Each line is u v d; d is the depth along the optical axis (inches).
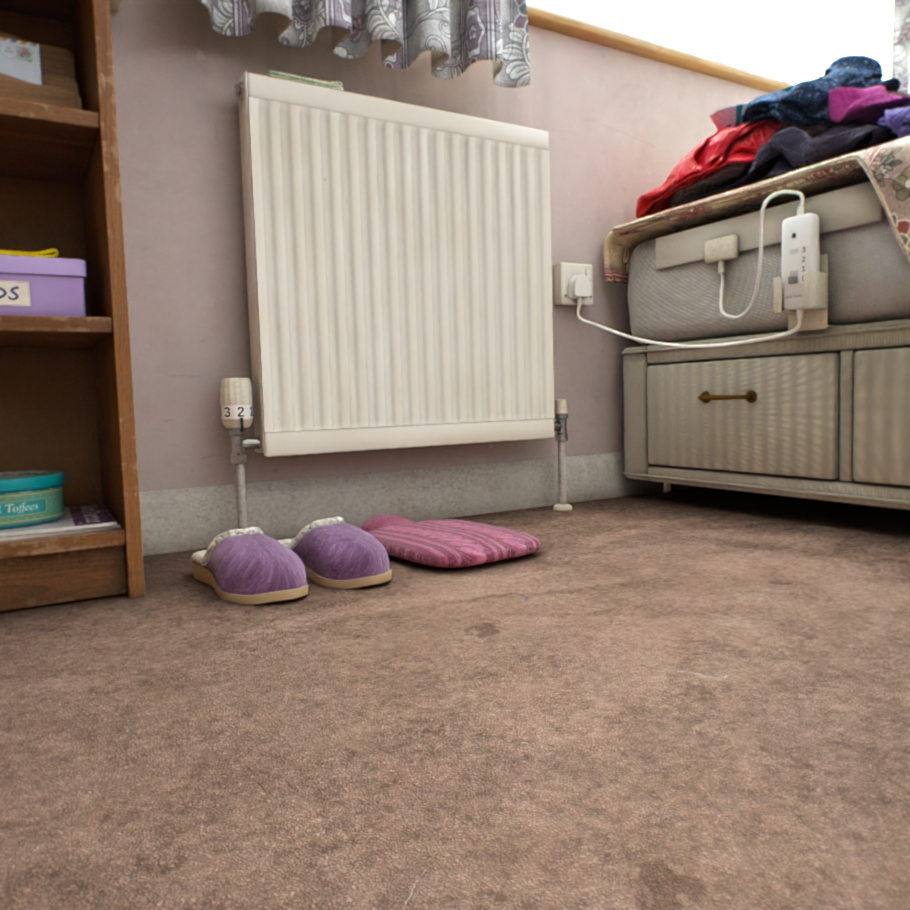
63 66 39.50
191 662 27.03
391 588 36.77
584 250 64.11
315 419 48.70
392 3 47.34
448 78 53.60
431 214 52.32
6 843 16.06
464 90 57.35
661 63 67.61
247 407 46.29
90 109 37.69
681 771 18.27
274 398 47.25
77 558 35.66
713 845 15.26
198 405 48.42
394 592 35.99
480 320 54.80
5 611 34.62
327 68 51.73
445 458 58.06
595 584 36.39
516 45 55.25
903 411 44.42
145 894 14.25
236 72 48.63
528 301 56.86
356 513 53.77
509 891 14.03
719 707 21.89
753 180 53.86
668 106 68.31
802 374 49.93
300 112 47.13
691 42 72.10
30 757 20.01
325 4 45.33
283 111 46.65
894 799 16.76
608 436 66.53
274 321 47.01
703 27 71.63
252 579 34.49
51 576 35.13
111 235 35.02
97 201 37.56
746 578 36.70
